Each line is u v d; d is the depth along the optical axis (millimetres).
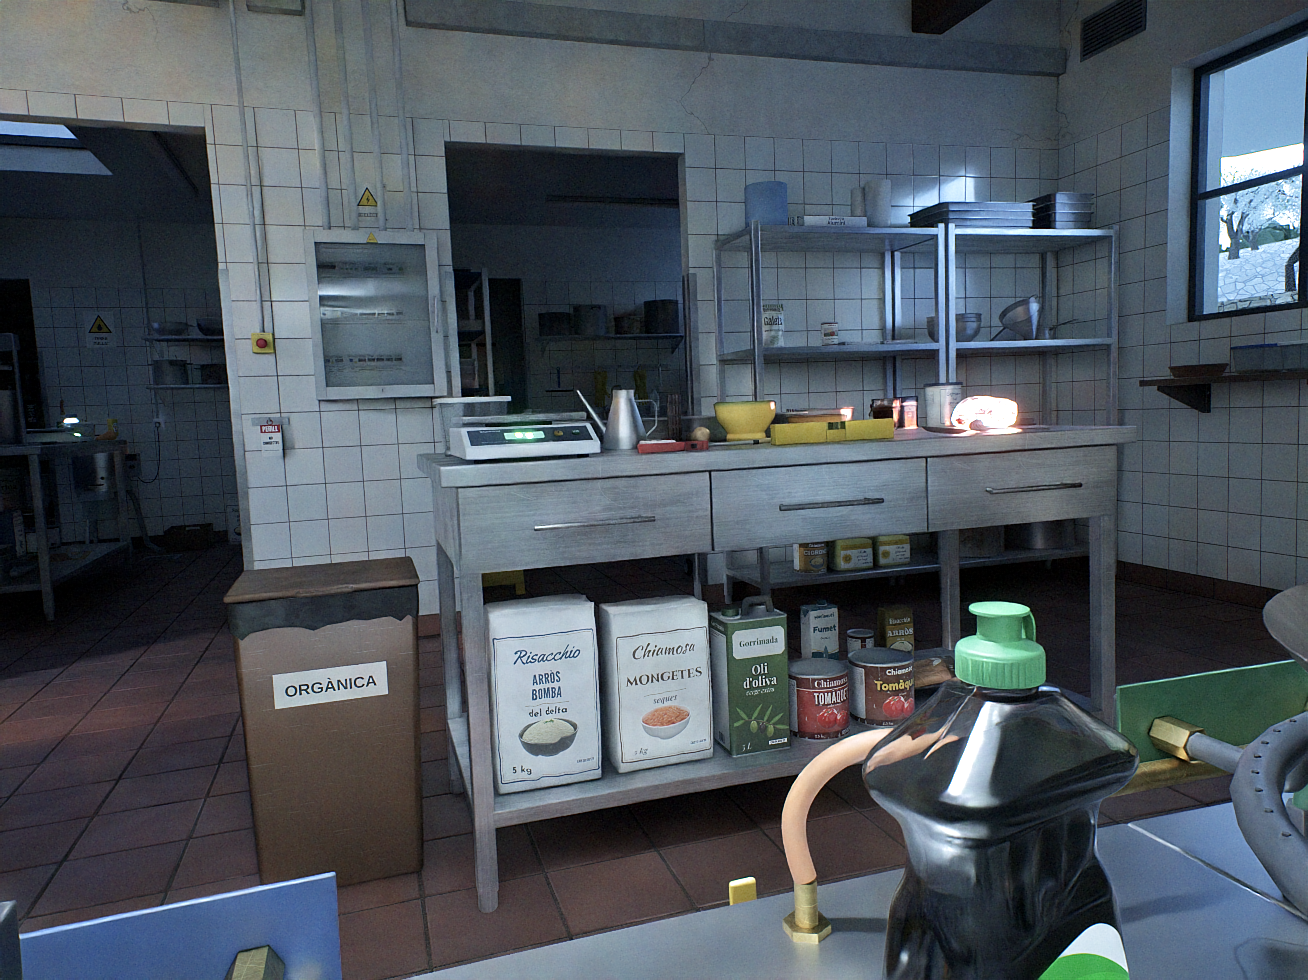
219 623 4599
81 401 7421
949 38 4715
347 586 1888
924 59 4612
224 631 4416
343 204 3897
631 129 4249
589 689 1922
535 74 4101
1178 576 4409
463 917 1814
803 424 1999
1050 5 4879
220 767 2670
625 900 1848
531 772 1897
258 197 3799
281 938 419
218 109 3736
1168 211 4335
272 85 3788
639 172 6437
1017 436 2080
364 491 4004
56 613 5054
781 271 4526
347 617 1895
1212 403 4178
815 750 2054
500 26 3983
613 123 4221
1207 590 4267
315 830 1924
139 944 402
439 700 3190
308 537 3947
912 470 2039
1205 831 742
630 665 1956
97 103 3611
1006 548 4739
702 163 4364
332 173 3876
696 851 2034
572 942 619
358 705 1924
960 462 2075
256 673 1857
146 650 4126
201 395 7673
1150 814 2146
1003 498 2116
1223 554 4177
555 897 1876
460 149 5722
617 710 1956
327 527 3968
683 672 1994
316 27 3823
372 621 1915
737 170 4420
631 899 1850
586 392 8350
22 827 2345
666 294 8515
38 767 2759
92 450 5780
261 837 1893
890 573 4277
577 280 8254
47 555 4830
